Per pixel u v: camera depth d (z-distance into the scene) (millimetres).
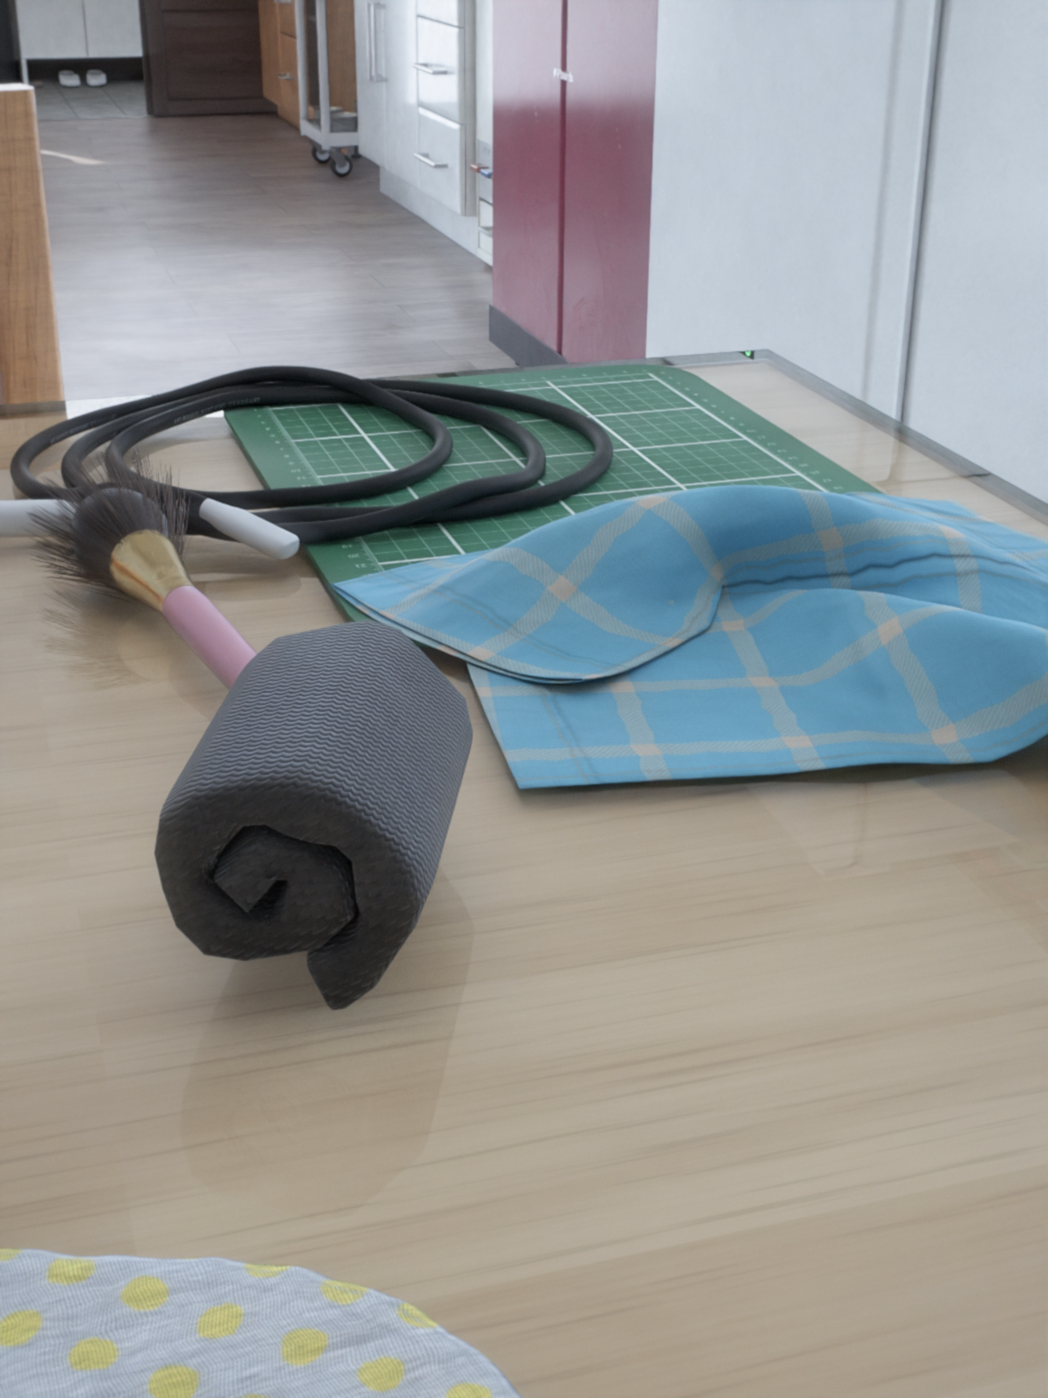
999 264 2189
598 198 3094
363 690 389
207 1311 292
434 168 4899
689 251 2667
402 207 5562
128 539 566
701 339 2664
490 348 3932
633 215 2947
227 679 505
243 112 7602
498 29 3513
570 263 3274
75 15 8322
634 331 3007
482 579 560
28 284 987
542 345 3480
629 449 728
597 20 2996
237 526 608
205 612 529
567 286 3306
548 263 3394
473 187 4706
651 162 2845
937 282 2173
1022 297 2217
